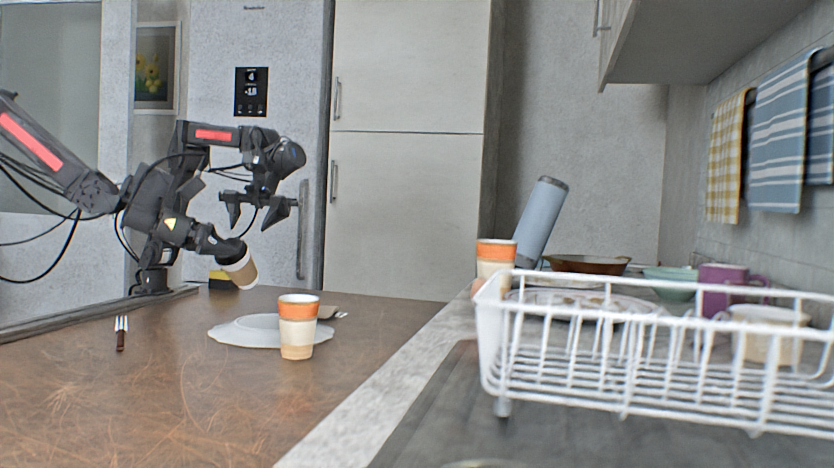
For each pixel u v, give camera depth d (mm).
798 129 926
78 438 698
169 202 1457
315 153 2268
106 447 679
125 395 847
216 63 2361
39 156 976
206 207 2399
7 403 793
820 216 991
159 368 979
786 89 975
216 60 2361
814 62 910
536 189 1415
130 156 2697
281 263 2324
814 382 652
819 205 997
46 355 1016
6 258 2846
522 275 722
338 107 2307
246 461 664
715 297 976
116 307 1357
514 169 2725
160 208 1039
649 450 460
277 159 1260
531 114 2695
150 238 1499
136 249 3268
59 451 662
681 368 686
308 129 2271
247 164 1195
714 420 481
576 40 2631
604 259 1576
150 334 1194
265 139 1273
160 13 3168
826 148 921
